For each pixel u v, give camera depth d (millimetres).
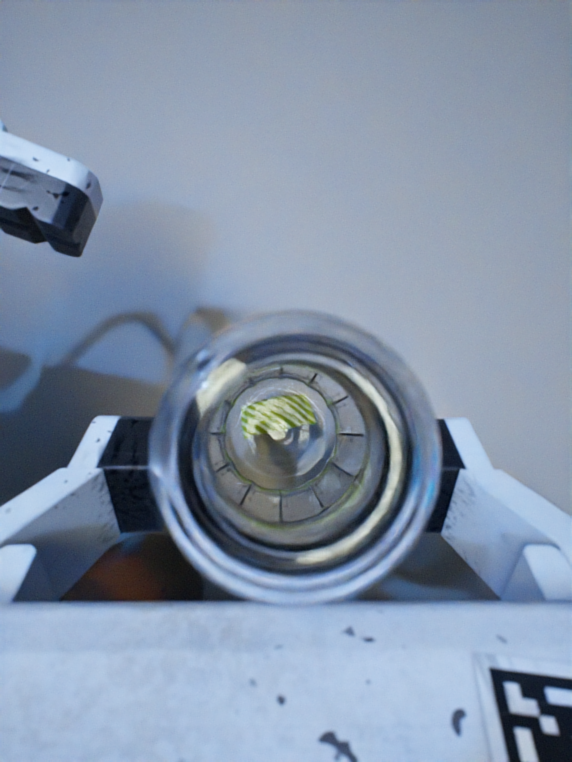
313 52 333
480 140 315
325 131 323
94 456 88
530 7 329
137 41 343
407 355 296
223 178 322
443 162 315
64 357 309
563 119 314
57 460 298
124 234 320
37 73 344
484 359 292
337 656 50
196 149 327
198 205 320
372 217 311
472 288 300
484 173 312
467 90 322
